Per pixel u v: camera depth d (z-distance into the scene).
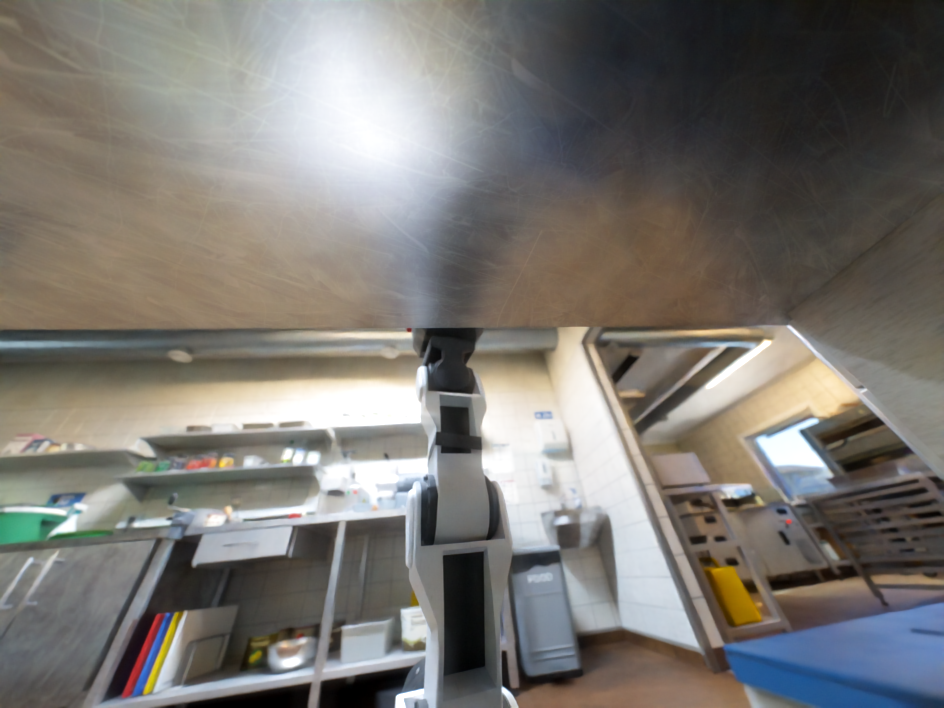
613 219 0.359
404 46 0.226
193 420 2.686
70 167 0.265
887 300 0.423
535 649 1.554
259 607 1.965
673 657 1.599
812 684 0.148
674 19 0.229
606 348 3.200
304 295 0.404
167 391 2.837
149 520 2.154
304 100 0.245
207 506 2.288
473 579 0.514
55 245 0.318
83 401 2.698
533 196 0.327
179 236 0.324
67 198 0.284
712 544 1.742
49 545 1.514
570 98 0.261
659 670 1.465
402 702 0.497
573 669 1.517
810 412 4.632
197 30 0.210
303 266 0.368
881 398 0.432
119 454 2.266
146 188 0.284
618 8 0.221
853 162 0.333
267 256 0.353
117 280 0.358
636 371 4.353
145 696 1.307
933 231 0.382
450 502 0.536
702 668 1.413
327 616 1.471
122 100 0.234
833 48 0.252
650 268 0.427
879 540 2.386
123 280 0.359
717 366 4.016
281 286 0.389
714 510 3.679
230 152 0.268
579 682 1.440
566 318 0.496
